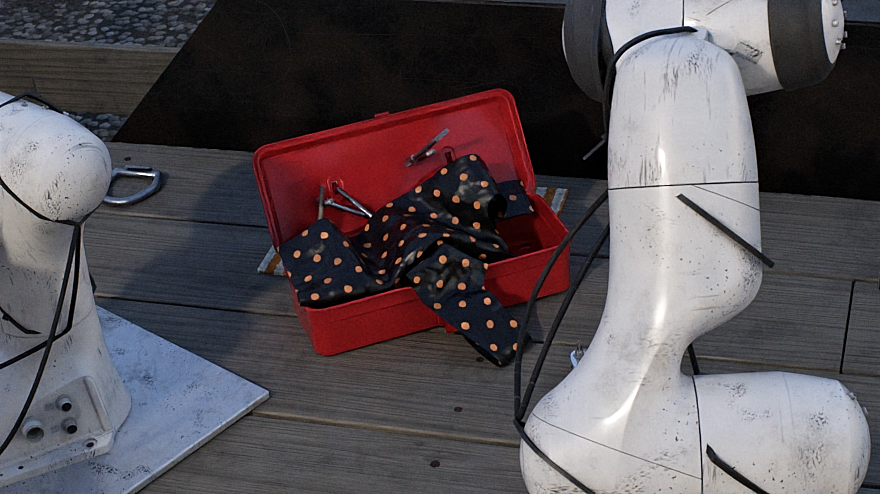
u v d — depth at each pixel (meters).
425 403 1.917
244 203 2.313
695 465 1.226
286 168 2.086
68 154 1.666
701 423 1.231
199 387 1.955
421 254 2.027
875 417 1.834
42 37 4.156
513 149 2.149
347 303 1.965
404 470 1.824
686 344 1.240
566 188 2.283
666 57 1.237
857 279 2.060
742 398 1.240
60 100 3.202
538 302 2.066
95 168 1.686
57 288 1.791
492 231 2.059
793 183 2.284
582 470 1.234
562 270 2.050
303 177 2.090
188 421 1.903
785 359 1.934
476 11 2.277
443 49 2.322
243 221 2.274
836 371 1.913
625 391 1.231
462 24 2.294
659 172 1.227
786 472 1.223
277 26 2.374
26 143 1.671
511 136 2.146
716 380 1.261
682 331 1.228
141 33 4.127
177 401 1.936
